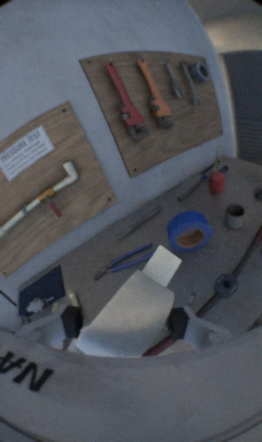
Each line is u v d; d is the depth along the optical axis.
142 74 0.381
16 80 0.215
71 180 0.441
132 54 0.311
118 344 0.060
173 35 0.278
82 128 0.434
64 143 0.416
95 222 0.650
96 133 0.466
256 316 0.220
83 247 0.641
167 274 0.159
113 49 0.283
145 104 0.463
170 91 0.465
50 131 0.372
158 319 0.070
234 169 0.685
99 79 0.340
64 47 0.210
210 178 0.576
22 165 0.378
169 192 0.725
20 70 0.197
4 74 0.171
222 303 0.288
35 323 0.055
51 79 0.279
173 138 0.600
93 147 0.489
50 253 0.609
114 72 0.315
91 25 0.168
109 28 0.202
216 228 0.463
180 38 0.296
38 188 0.444
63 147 0.421
